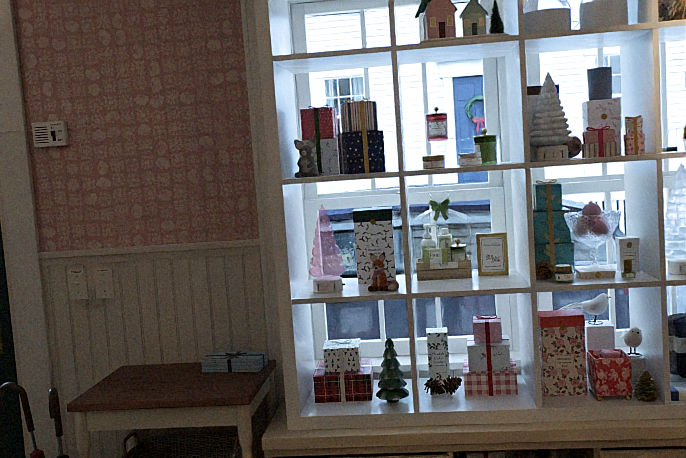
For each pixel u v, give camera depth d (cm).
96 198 280.2
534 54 272.9
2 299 287.7
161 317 281.8
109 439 288.3
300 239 260.7
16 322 285.9
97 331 284.7
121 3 272.5
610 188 271.3
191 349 281.8
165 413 240.1
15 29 276.6
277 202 233.9
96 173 279.3
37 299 284.2
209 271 278.6
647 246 236.2
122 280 281.9
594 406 230.8
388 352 245.6
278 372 277.9
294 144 260.3
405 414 236.3
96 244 281.9
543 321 240.2
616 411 229.9
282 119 240.2
